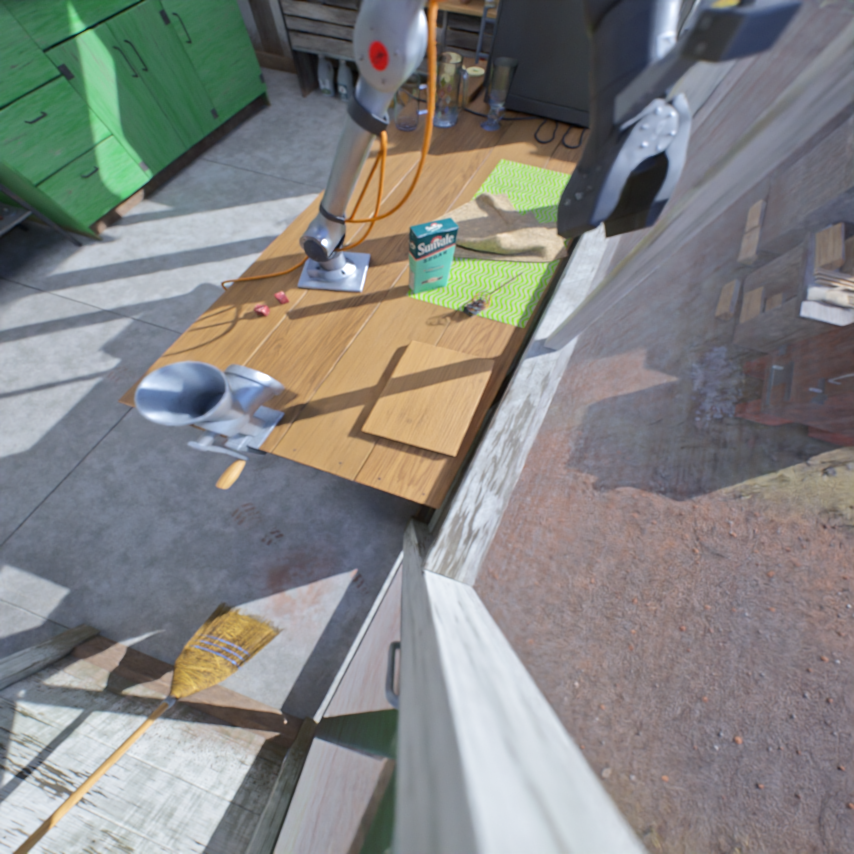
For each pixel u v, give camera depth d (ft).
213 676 3.013
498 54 2.855
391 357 2.184
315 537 4.320
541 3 2.493
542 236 2.526
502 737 0.579
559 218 1.209
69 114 4.967
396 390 2.023
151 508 4.413
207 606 4.004
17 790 2.314
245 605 4.016
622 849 0.436
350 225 2.630
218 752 3.046
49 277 5.827
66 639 3.590
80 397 4.988
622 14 0.826
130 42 5.104
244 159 7.130
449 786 0.492
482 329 2.283
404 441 1.902
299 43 6.995
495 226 2.635
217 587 4.082
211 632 3.484
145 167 6.169
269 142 7.366
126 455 4.673
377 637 2.756
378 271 2.458
